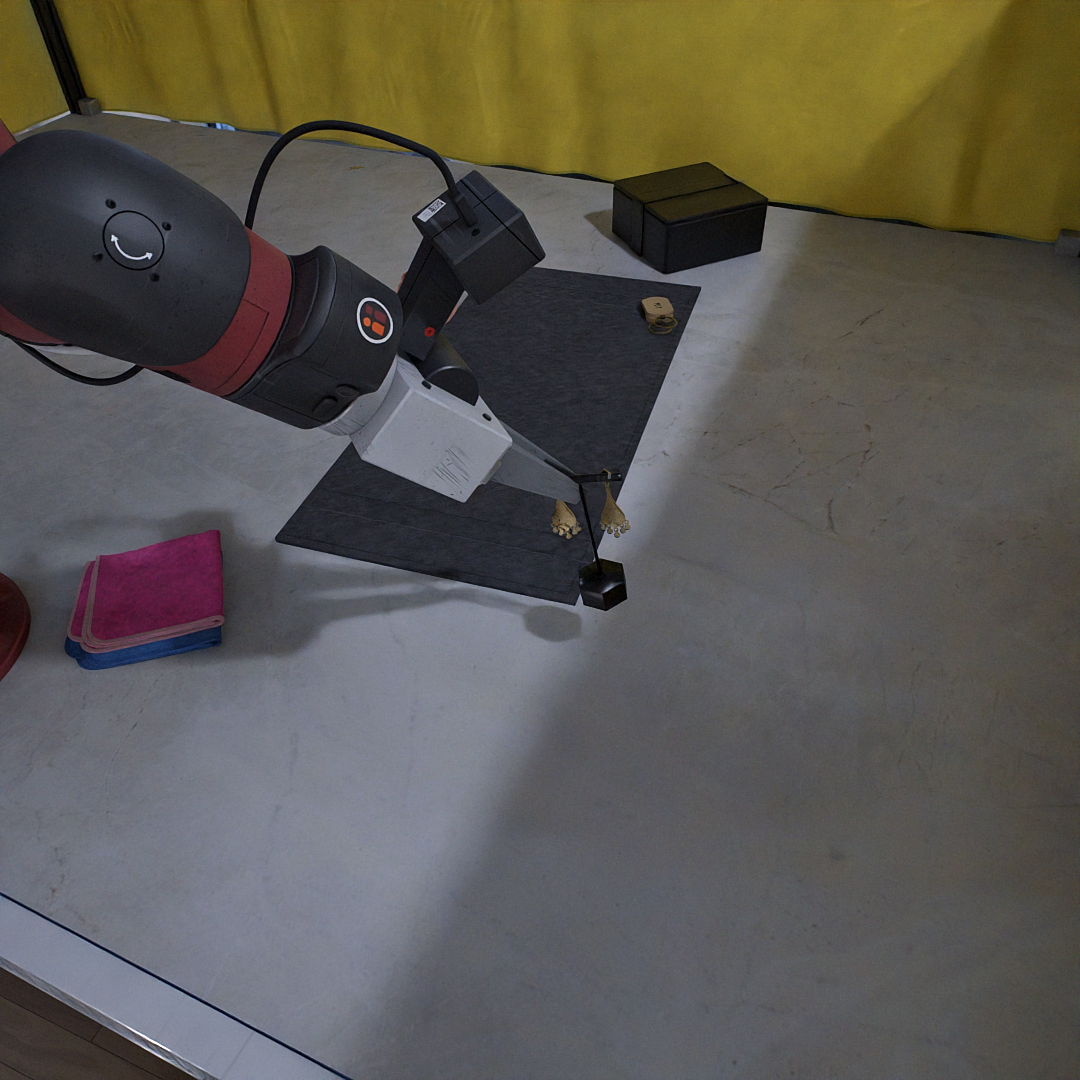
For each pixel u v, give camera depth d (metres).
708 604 0.782
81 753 0.687
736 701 0.705
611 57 1.364
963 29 1.161
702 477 0.911
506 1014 0.540
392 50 1.506
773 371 1.052
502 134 1.523
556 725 0.693
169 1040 0.538
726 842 0.618
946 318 1.130
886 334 1.106
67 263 0.377
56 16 1.723
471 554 0.831
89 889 0.606
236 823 0.639
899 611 0.770
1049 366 1.043
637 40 1.335
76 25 1.736
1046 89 1.168
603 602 0.692
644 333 1.116
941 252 1.264
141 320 0.401
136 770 0.674
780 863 0.606
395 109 1.571
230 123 1.743
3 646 0.753
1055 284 1.187
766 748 0.673
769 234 1.323
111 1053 1.313
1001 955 0.557
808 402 1.003
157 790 0.661
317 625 0.777
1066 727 0.679
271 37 1.573
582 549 0.832
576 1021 0.536
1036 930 0.568
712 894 0.591
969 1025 0.529
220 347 0.428
